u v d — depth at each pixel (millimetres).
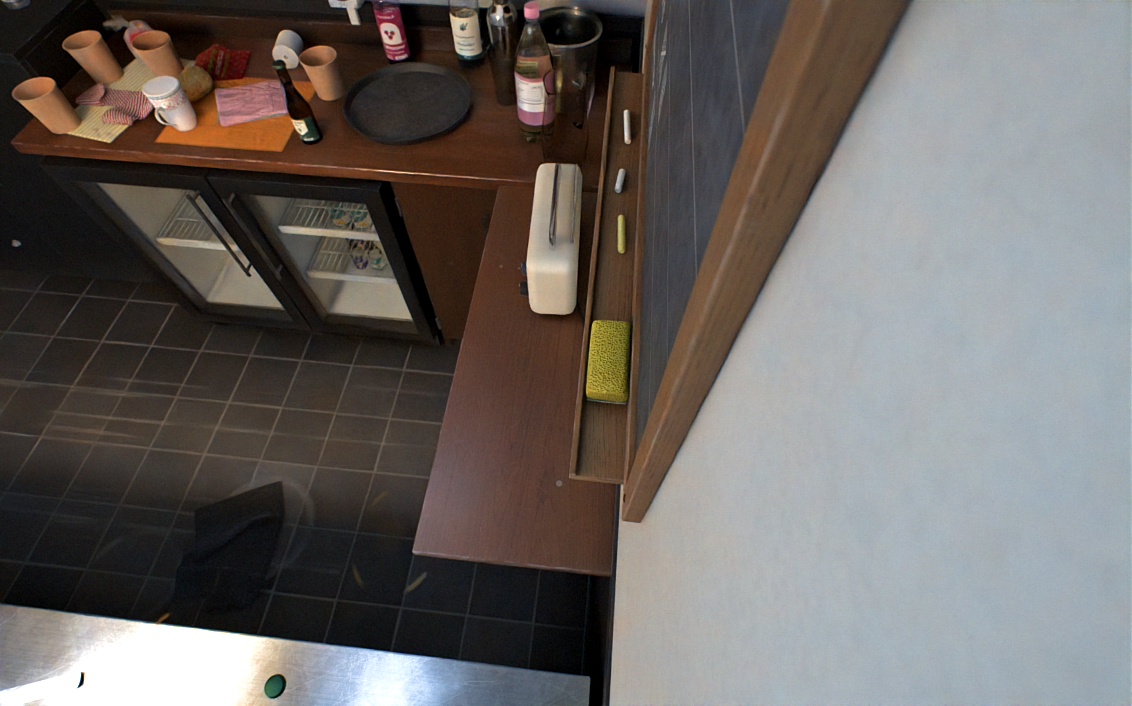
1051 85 81
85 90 1533
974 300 93
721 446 252
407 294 1787
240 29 1649
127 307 2253
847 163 147
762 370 203
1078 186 75
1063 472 73
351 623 1648
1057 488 73
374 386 2064
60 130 1423
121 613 1661
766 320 204
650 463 381
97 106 1492
